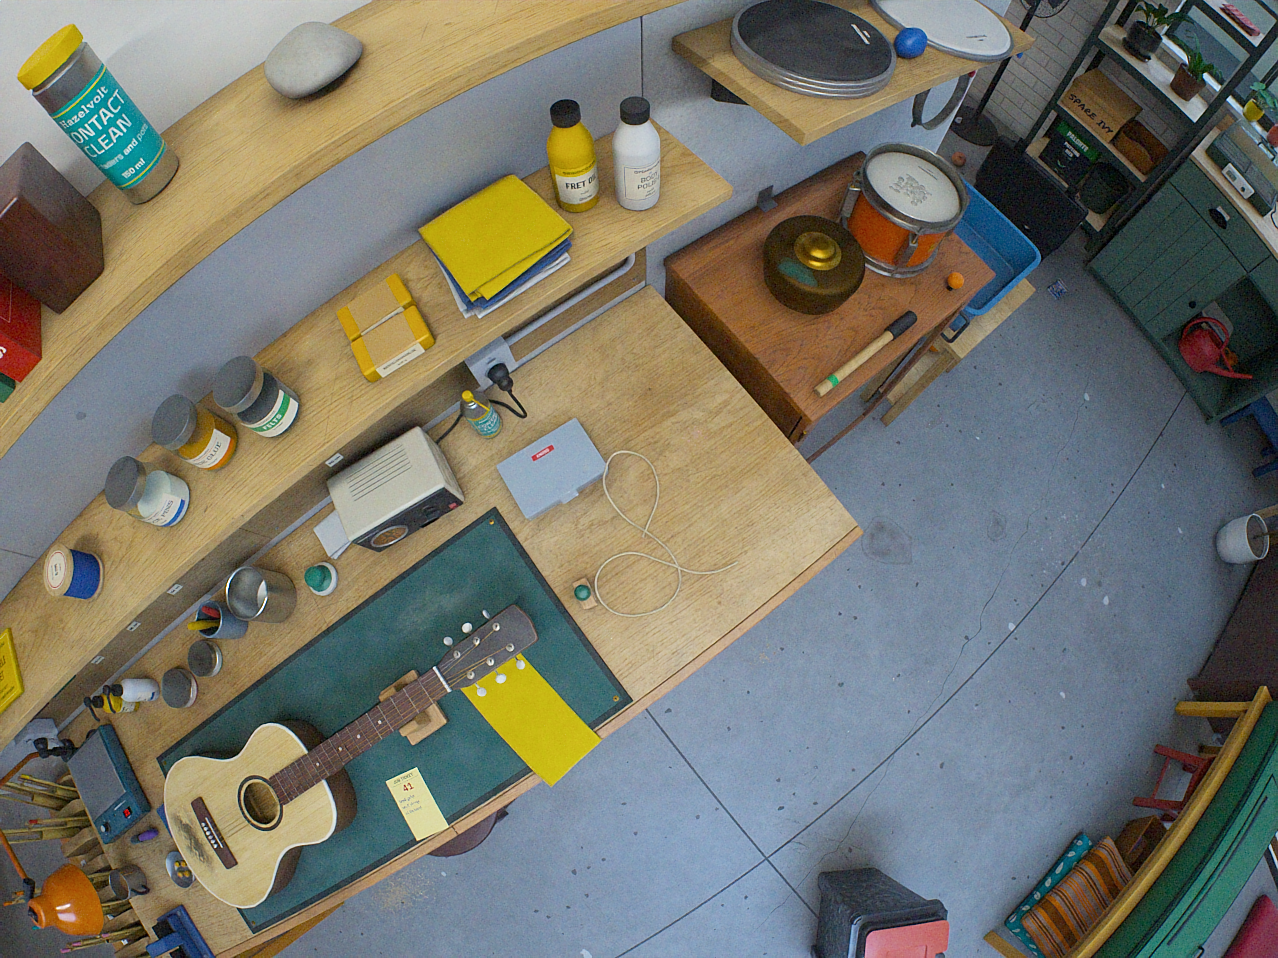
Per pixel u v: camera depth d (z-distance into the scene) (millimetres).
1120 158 1813
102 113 239
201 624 862
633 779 1637
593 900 1510
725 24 650
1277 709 1122
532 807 1607
